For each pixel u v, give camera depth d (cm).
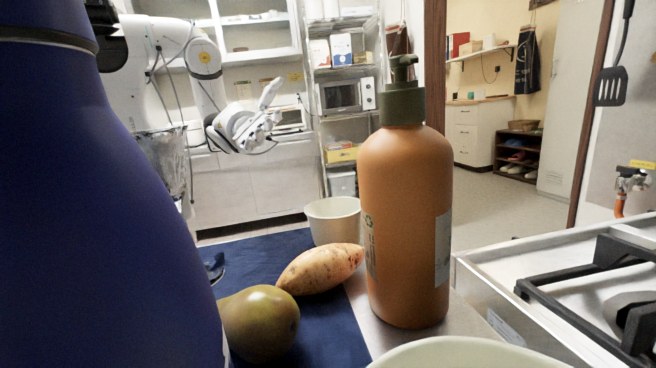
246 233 247.6
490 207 237.9
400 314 25.1
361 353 23.6
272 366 23.4
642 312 24.6
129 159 9.4
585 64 196.6
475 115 314.6
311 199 249.2
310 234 46.5
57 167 7.8
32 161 7.6
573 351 27.4
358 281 33.2
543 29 271.0
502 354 16.2
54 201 7.7
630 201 80.1
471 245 185.0
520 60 284.0
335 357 23.5
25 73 7.5
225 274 38.0
